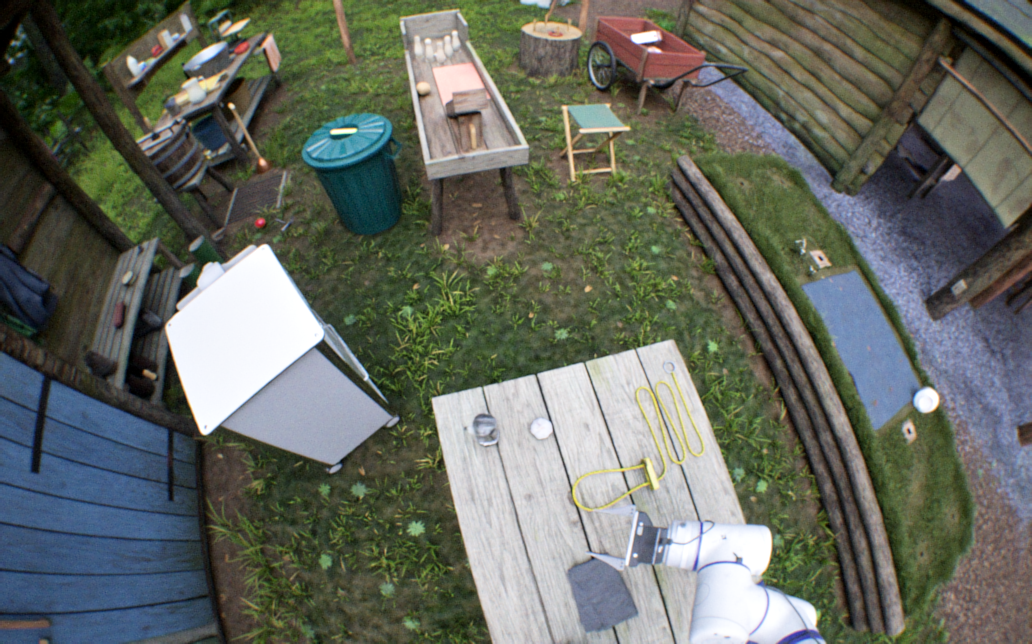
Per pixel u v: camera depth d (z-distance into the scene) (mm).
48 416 630
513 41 3598
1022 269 1402
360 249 2101
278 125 2835
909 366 1394
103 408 902
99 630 492
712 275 2053
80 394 799
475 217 2213
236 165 2482
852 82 2001
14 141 663
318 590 1283
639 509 827
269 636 1147
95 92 822
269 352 853
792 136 2952
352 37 3900
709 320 1913
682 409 942
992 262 1309
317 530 1407
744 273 1814
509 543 793
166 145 1552
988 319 2008
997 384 1677
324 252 2087
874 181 2773
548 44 2754
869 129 1996
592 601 718
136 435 1050
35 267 937
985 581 948
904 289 2094
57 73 3729
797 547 1334
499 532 805
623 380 980
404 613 1265
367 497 1492
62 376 745
